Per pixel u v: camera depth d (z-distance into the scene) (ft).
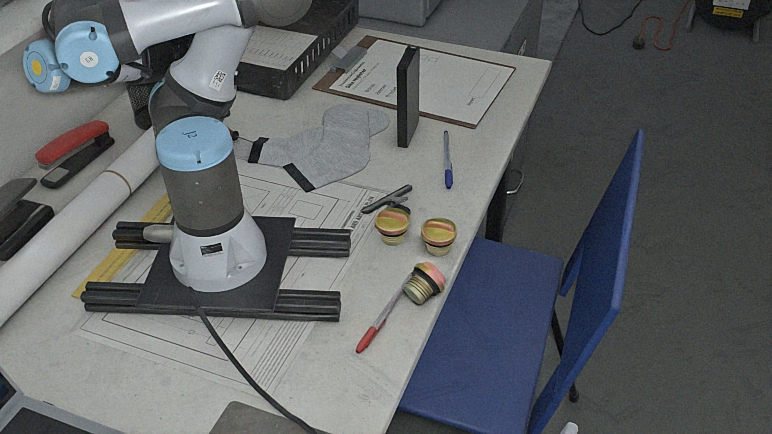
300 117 4.489
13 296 3.281
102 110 4.581
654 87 9.226
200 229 3.097
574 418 5.720
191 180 2.928
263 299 3.216
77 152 4.110
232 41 3.090
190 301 3.213
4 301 3.245
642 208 7.533
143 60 3.225
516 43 5.763
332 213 3.826
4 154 4.014
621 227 3.546
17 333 3.264
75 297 3.413
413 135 4.332
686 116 8.744
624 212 3.610
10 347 3.206
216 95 3.183
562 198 7.669
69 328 3.281
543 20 10.537
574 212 7.504
